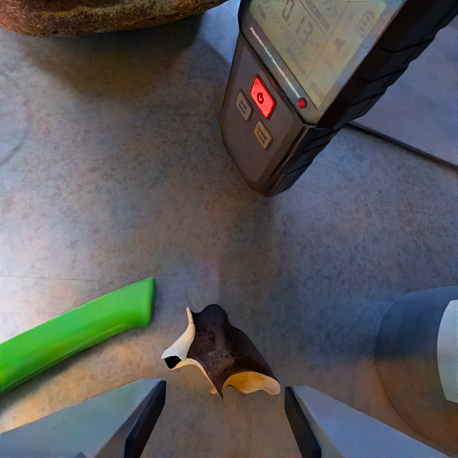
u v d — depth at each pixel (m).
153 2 0.157
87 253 0.137
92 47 0.173
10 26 0.141
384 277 0.163
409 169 0.191
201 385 0.129
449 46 0.234
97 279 0.135
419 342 0.122
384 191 0.182
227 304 0.142
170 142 0.163
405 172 0.190
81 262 0.135
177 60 0.182
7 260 0.130
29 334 0.105
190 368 0.131
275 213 0.162
